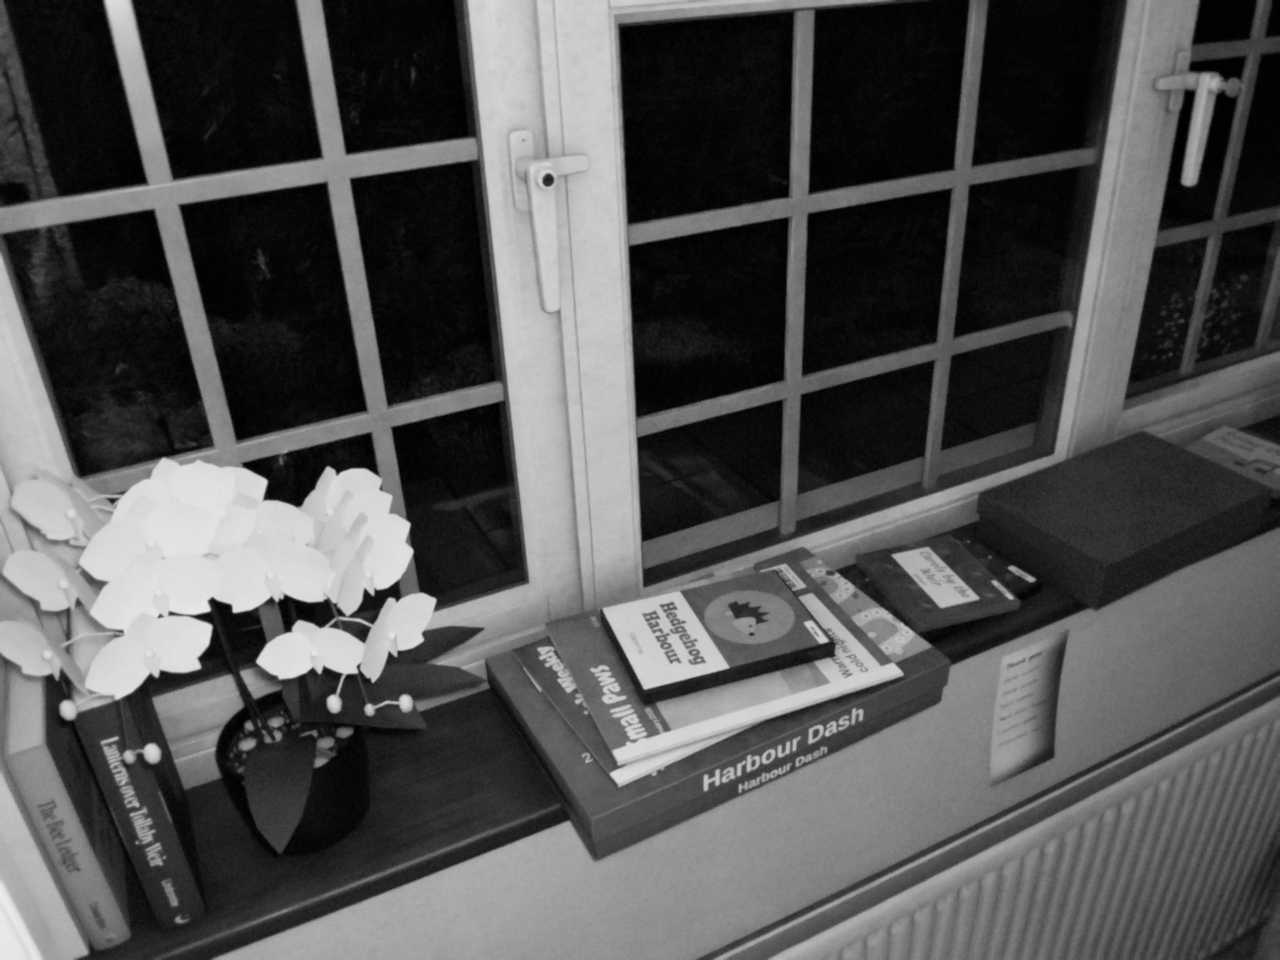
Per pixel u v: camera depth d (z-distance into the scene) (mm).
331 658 670
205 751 931
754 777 908
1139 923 1484
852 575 1169
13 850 719
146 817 747
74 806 733
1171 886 1484
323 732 880
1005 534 1207
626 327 946
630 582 1072
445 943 960
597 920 1045
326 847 868
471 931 968
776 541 1168
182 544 623
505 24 791
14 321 730
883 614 1042
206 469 637
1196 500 1187
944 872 1165
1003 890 1242
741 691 936
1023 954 1350
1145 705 1379
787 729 904
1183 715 1445
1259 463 1332
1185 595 1303
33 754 695
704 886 1102
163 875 775
